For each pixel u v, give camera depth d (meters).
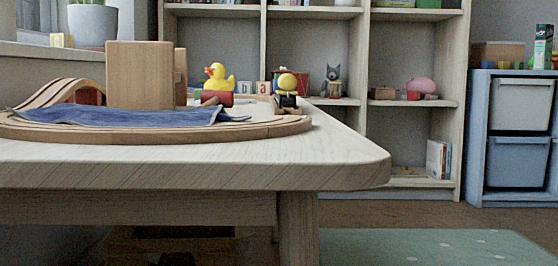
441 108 2.237
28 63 0.943
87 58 1.202
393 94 2.105
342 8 1.987
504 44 2.106
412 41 2.336
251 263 1.374
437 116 2.285
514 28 2.368
